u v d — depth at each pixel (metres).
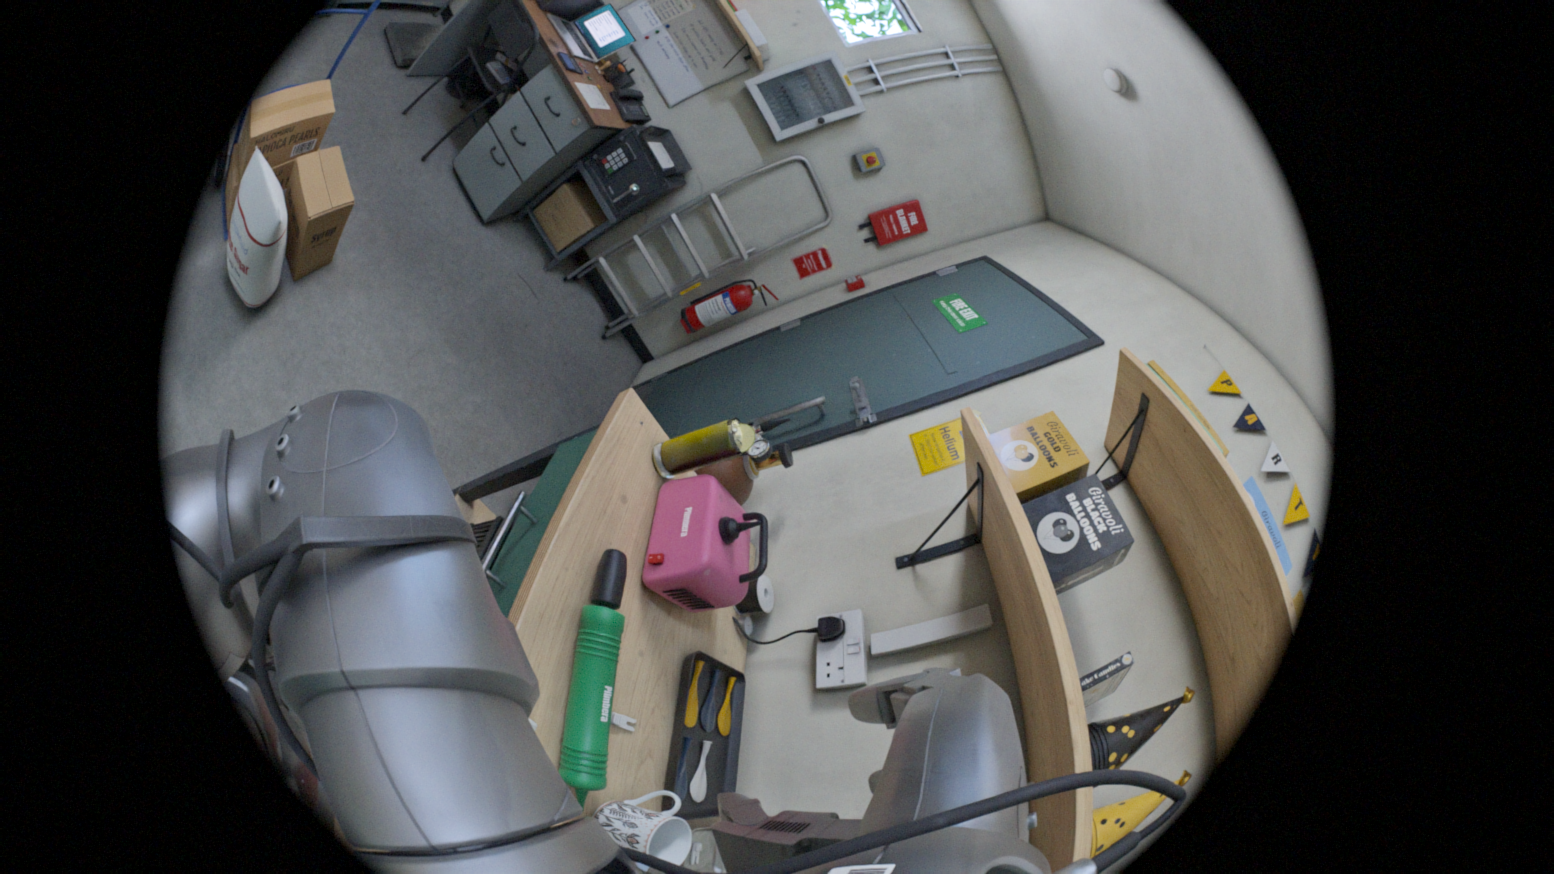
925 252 1.776
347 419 0.058
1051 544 0.376
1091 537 0.342
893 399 1.050
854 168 1.560
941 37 0.995
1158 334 0.633
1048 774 0.180
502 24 0.619
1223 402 0.362
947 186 1.530
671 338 2.249
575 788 0.214
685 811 0.323
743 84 1.335
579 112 1.007
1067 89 0.706
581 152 1.283
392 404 0.078
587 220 1.559
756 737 0.517
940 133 1.358
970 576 0.582
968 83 1.135
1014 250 1.398
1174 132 0.301
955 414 0.902
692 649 0.530
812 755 0.452
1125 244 0.916
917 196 1.597
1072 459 0.439
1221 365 0.396
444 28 0.585
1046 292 1.063
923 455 0.859
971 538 0.634
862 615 0.620
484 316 1.276
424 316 0.990
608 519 0.478
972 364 0.990
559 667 0.311
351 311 0.688
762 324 1.959
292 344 0.464
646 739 0.359
